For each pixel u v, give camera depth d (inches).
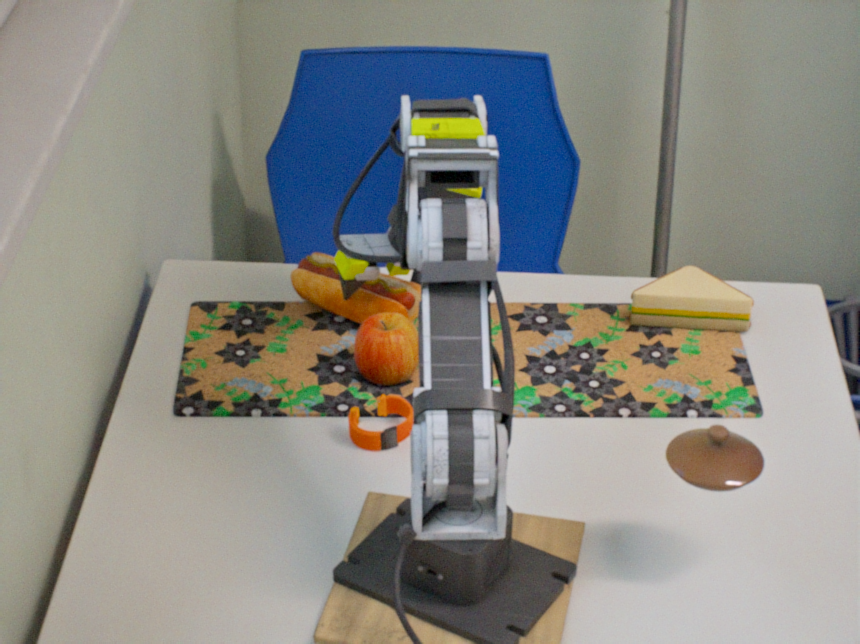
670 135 102.60
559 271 97.87
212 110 99.08
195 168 94.07
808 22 105.90
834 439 70.40
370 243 72.74
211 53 97.87
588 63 107.95
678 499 67.03
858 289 115.56
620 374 73.65
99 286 71.47
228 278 79.73
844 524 65.95
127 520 65.37
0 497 57.62
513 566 62.50
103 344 72.68
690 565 63.85
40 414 62.55
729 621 61.40
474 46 107.69
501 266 98.61
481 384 60.67
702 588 62.82
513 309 77.70
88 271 69.35
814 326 77.32
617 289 79.57
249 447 69.25
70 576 62.70
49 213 62.70
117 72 73.23
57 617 60.91
